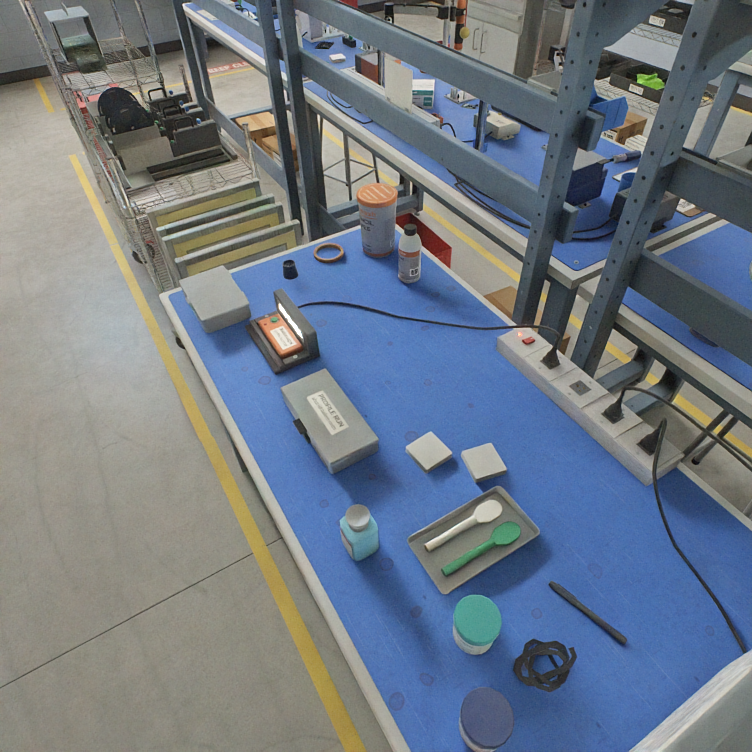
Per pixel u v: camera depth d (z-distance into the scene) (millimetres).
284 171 2948
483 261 3023
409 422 1180
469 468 1081
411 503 1044
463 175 1701
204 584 1815
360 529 912
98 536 1948
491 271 2958
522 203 1520
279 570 1841
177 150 2244
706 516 1007
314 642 1680
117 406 2370
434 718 799
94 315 2803
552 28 3705
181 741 1512
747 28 969
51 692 1606
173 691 1598
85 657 1670
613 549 968
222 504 2021
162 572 1848
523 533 990
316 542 995
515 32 3645
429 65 1633
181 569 1854
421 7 2090
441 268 1561
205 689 1599
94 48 2869
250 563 1861
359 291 1499
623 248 1208
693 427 2197
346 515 910
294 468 1107
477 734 724
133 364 2547
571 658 812
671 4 3045
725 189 1026
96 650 1683
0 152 4198
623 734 779
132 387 2445
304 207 2899
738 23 948
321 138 3209
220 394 1253
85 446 2226
